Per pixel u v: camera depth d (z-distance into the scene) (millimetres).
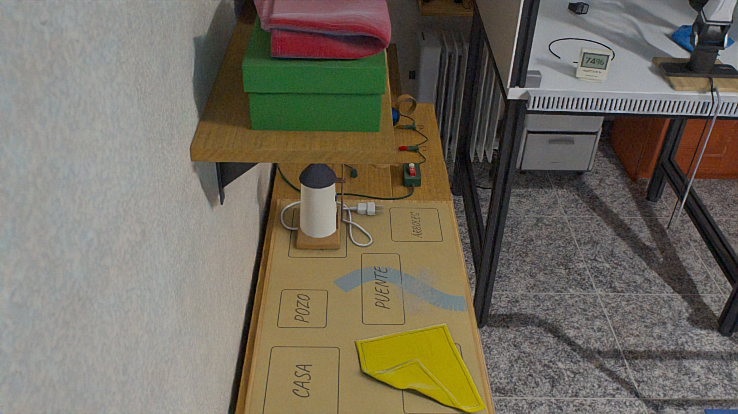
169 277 562
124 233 447
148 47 647
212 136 836
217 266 1004
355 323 1245
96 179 397
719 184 3072
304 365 1162
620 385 2135
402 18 3052
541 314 2377
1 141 288
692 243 2722
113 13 422
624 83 1812
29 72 312
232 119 871
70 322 362
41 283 327
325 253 1401
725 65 1867
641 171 3016
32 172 316
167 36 714
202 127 853
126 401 456
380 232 1463
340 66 798
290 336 1215
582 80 1817
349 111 837
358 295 1304
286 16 788
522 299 2435
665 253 2667
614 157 3236
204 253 912
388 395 1116
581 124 2911
